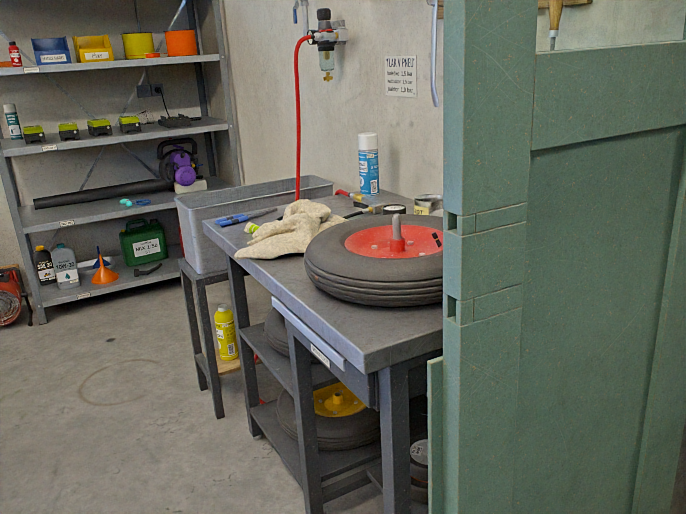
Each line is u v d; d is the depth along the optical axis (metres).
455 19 0.656
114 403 2.271
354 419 1.710
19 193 3.246
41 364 2.599
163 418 2.159
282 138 2.688
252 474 1.846
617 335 0.965
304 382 1.448
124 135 2.939
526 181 0.755
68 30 3.141
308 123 2.406
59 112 3.229
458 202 0.721
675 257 0.959
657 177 0.896
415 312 1.069
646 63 0.796
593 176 0.829
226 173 3.610
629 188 0.873
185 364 2.523
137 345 2.715
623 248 0.907
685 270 0.982
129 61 2.849
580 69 0.743
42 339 2.832
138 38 3.038
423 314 1.059
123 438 2.060
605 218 0.867
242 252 1.396
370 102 1.944
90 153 3.362
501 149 0.720
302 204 1.576
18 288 3.035
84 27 3.173
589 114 0.773
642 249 0.930
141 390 2.348
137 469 1.901
